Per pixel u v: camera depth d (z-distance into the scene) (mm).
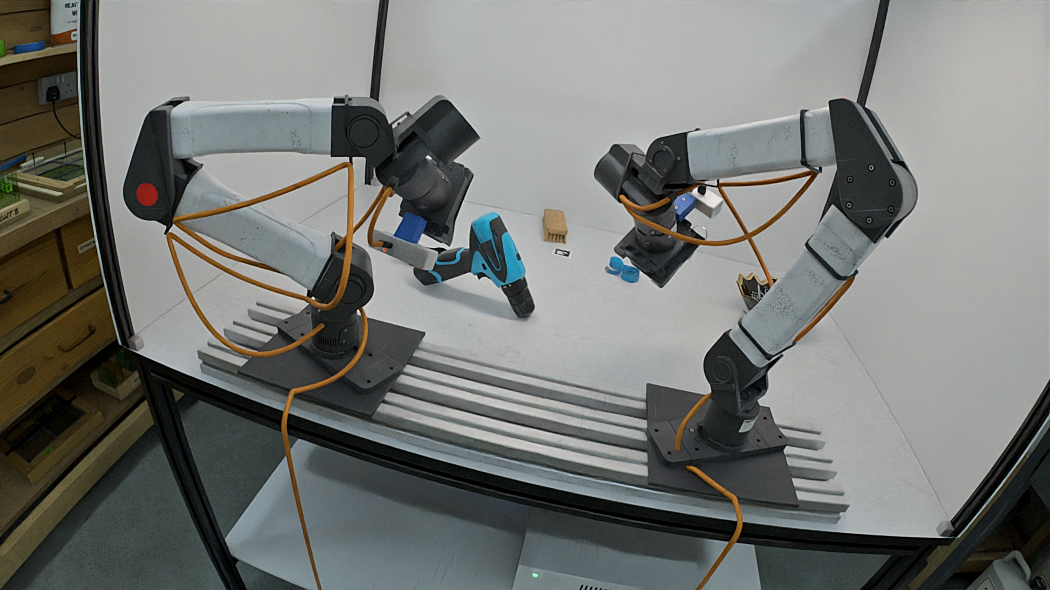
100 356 1419
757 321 540
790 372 896
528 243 1239
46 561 895
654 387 721
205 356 623
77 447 1085
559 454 585
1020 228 545
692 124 1245
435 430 595
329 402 587
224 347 642
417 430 600
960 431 606
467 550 1109
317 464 1249
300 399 621
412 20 1244
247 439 1537
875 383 894
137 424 1281
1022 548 1165
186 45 637
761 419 668
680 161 577
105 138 536
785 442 628
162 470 1321
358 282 598
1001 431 515
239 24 742
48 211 827
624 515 613
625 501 582
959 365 648
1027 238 527
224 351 644
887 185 387
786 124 474
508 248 876
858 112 394
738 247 1360
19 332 813
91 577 924
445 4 1213
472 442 593
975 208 662
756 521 569
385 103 1355
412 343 725
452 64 1281
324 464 1255
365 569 1009
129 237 628
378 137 526
